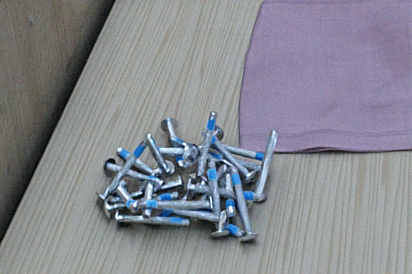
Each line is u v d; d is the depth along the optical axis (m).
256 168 0.810
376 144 0.835
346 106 0.858
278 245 0.755
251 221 0.776
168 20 1.001
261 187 0.788
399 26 0.933
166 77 0.927
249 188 0.805
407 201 0.784
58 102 0.919
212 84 0.915
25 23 0.827
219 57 0.947
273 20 0.986
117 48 0.967
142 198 0.785
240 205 0.758
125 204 0.782
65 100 0.938
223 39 0.970
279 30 0.970
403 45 0.917
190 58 0.948
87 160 0.841
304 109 0.875
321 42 0.954
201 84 0.916
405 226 0.763
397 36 0.928
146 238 0.767
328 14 0.990
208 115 0.880
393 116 0.851
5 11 0.784
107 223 0.782
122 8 1.022
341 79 0.905
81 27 0.971
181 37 0.976
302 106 0.877
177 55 0.953
